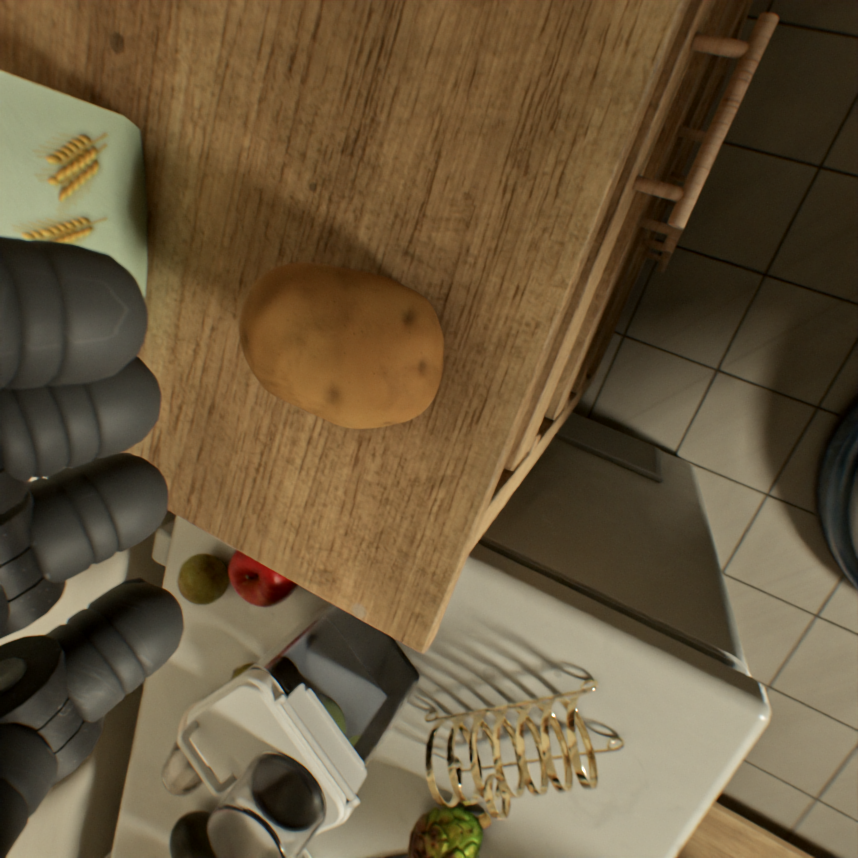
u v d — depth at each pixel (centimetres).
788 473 121.5
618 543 71.9
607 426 133.0
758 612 129.5
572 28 21.9
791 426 119.5
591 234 23.3
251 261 29.2
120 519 11.2
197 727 48.2
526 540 64.6
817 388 116.4
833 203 109.1
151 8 28.2
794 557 124.5
